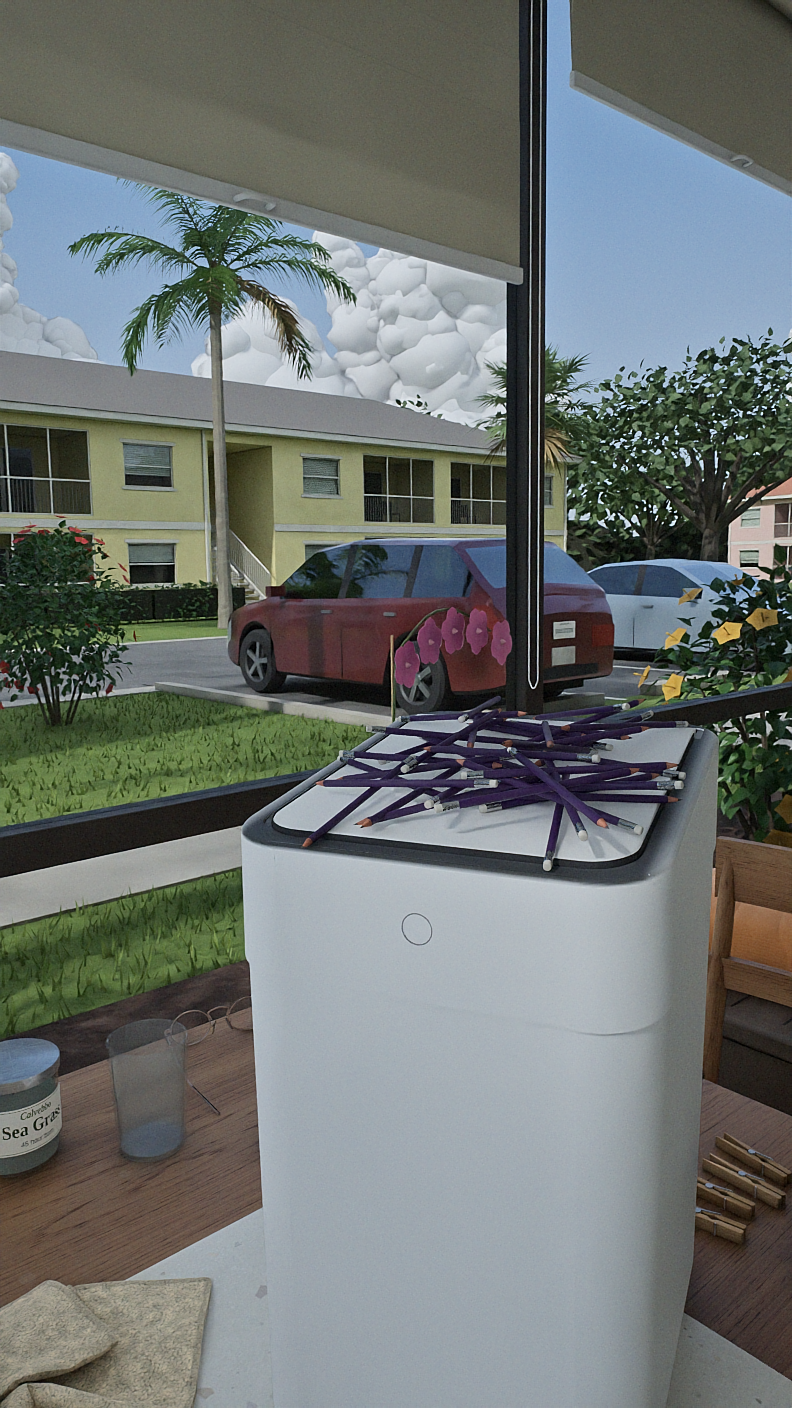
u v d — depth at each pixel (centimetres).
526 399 168.9
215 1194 83.0
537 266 167.5
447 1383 52.5
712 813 63.6
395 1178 52.0
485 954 47.8
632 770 52.5
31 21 107.3
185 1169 86.5
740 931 158.9
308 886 51.5
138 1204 81.8
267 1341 66.7
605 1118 46.8
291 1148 54.6
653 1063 47.4
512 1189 49.2
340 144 136.0
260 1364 64.8
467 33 150.2
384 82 140.1
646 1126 47.6
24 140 107.1
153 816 127.8
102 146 113.8
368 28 137.6
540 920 46.4
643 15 177.8
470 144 152.2
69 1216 80.4
